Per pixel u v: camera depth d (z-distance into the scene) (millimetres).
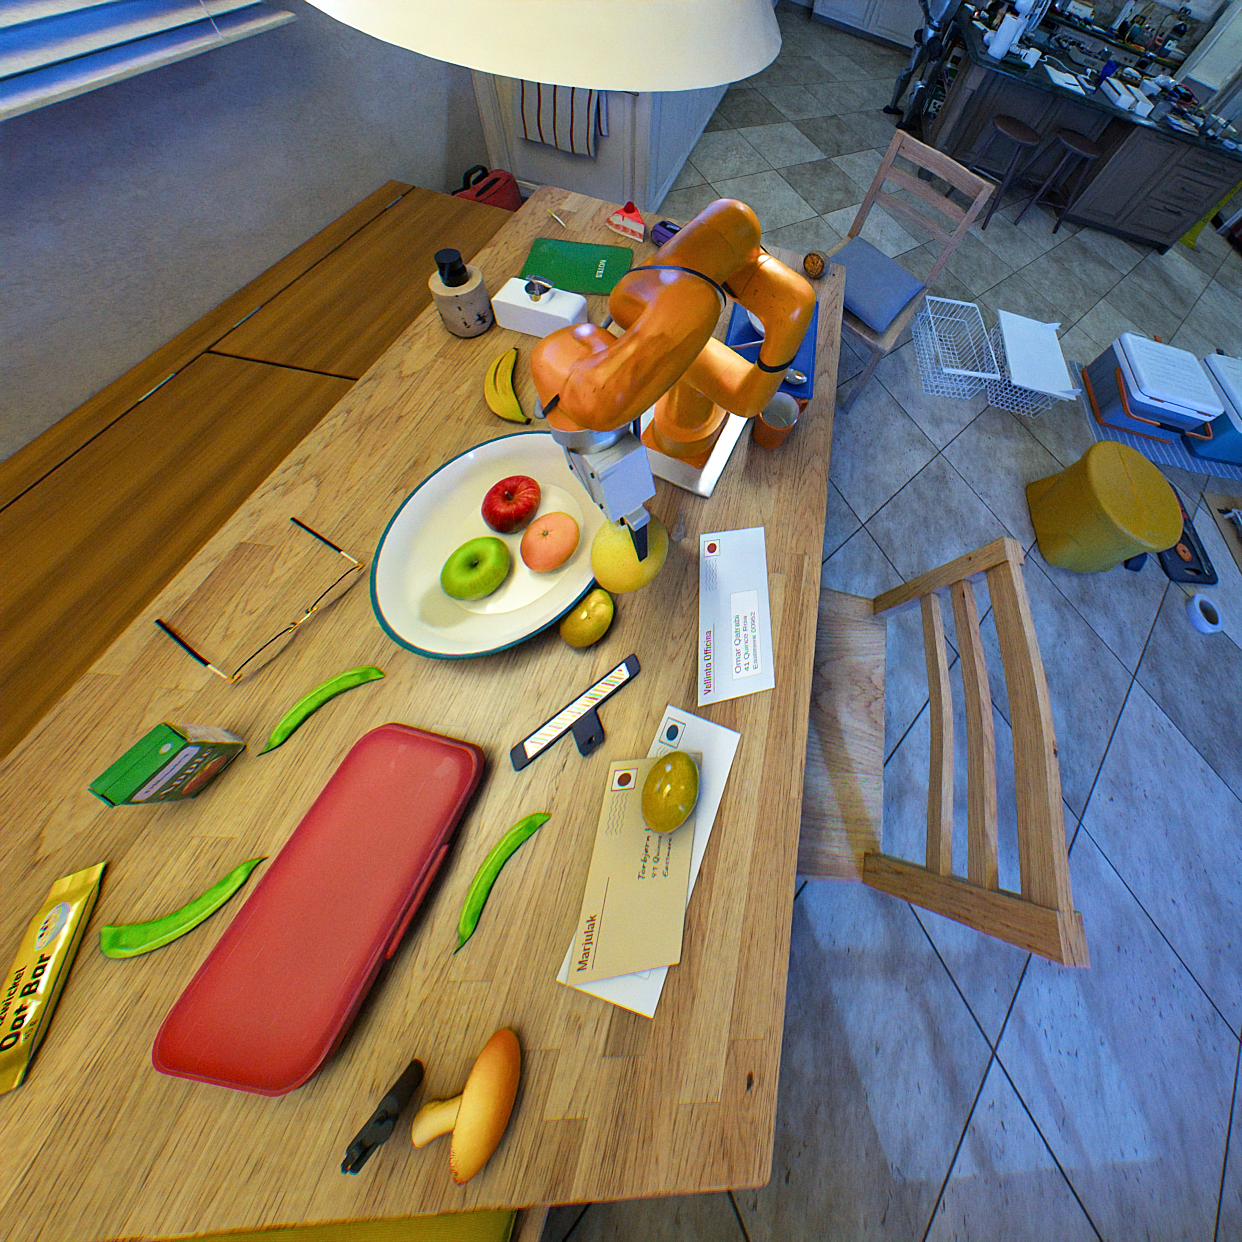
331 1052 417
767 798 638
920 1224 853
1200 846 1343
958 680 1433
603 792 598
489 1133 415
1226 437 2231
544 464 796
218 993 410
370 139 1376
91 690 534
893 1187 869
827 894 1076
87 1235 370
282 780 533
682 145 2421
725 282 635
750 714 689
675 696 677
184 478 885
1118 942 1166
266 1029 406
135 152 891
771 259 651
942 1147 910
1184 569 1932
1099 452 1704
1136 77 3796
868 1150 885
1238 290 3847
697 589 770
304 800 528
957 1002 1031
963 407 2151
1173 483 2231
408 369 858
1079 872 1230
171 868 479
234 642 588
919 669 1422
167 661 563
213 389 988
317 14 1141
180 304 1027
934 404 2111
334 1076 436
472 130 1798
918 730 1324
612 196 2042
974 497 1863
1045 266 3183
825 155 3275
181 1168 394
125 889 465
